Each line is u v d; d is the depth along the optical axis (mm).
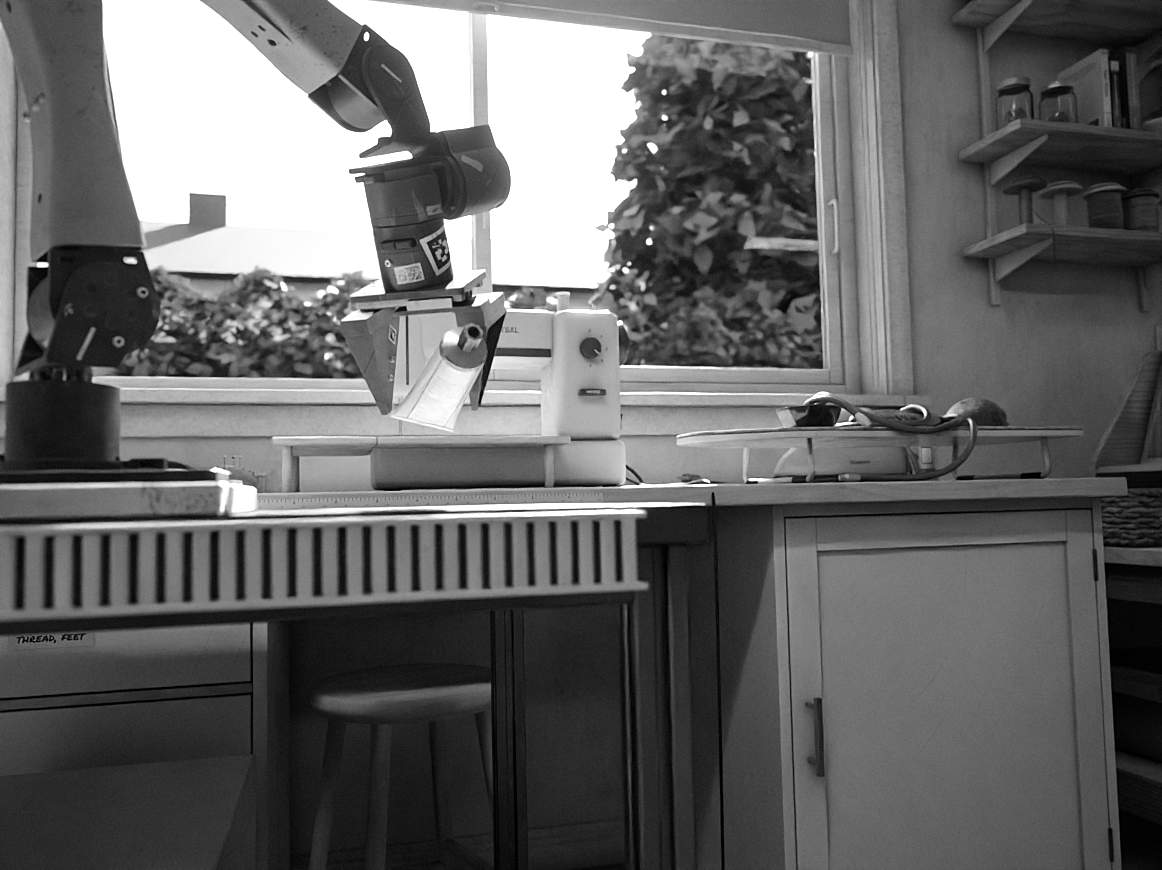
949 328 2135
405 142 754
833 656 1351
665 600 564
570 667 1854
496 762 1067
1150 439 2024
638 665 551
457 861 1761
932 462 1786
